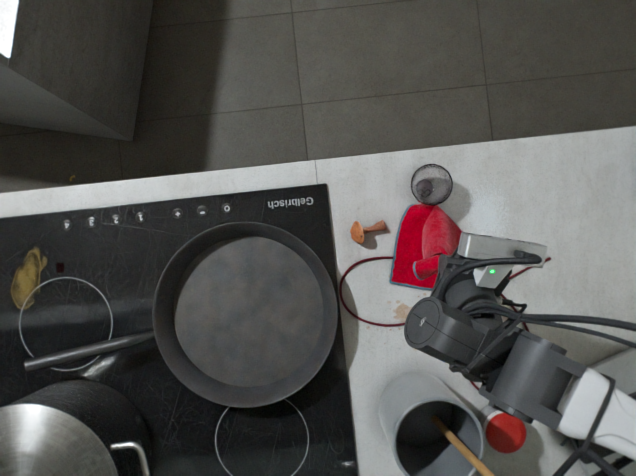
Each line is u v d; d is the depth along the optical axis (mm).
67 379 914
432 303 590
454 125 1831
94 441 740
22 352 914
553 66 1834
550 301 922
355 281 923
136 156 1829
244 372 908
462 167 926
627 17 1837
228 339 909
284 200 919
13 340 915
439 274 765
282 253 911
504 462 917
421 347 576
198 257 911
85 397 826
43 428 736
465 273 658
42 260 917
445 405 911
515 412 545
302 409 912
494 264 579
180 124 1831
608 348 920
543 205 925
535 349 541
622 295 922
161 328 879
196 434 912
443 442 888
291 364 908
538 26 1837
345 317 922
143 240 918
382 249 924
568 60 1835
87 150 1830
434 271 800
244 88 1834
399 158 926
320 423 912
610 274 923
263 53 1836
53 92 1212
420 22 1837
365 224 924
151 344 915
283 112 1832
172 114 1832
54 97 1244
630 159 926
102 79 1460
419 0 1839
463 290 658
